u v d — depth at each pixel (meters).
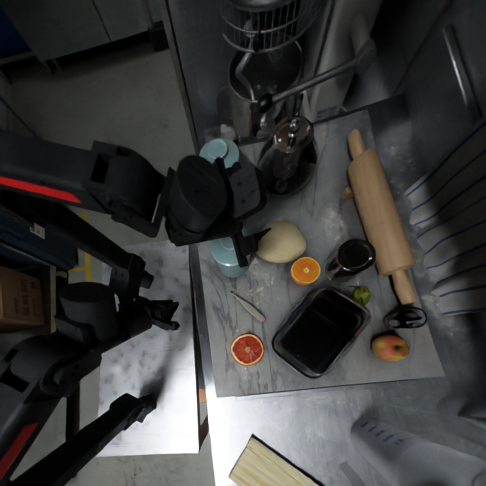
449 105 0.466
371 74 0.689
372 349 0.441
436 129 0.495
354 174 0.477
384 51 0.635
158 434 0.608
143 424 0.619
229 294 0.527
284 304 0.503
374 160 0.453
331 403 0.476
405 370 0.447
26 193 0.284
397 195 0.529
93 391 1.513
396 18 0.591
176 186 0.204
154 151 1.763
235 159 0.480
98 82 1.945
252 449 0.474
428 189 0.490
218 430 0.500
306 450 0.468
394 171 0.539
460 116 0.449
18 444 0.243
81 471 1.436
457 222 0.419
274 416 0.488
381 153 0.551
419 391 0.457
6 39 1.861
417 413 0.452
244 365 0.489
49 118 1.960
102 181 0.244
